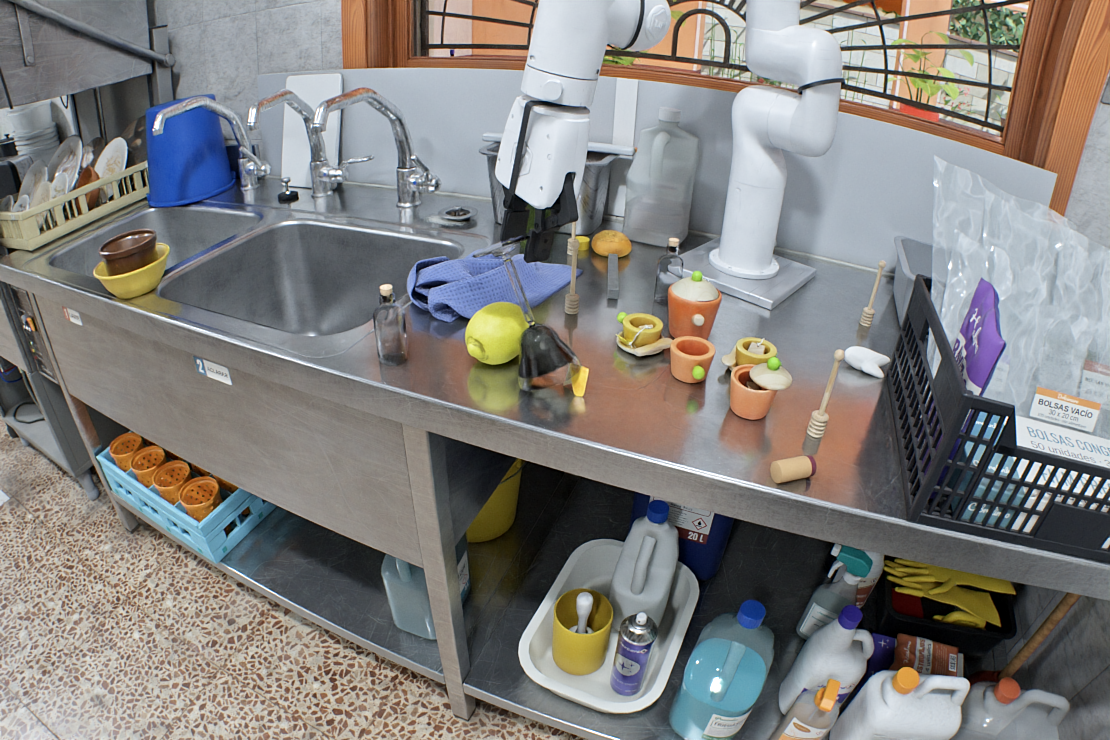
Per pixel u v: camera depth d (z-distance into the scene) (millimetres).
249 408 901
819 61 763
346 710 1184
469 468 958
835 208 1102
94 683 1099
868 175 1045
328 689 1223
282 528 1397
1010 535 517
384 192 1417
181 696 1132
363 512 913
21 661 1099
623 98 1148
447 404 704
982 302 535
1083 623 880
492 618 1230
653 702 1071
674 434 670
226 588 1424
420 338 827
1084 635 865
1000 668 1058
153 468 1322
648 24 567
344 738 1124
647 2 553
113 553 1453
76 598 1293
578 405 710
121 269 890
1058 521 487
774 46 799
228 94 1531
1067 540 492
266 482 992
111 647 1195
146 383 1018
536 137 598
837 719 976
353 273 1280
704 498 632
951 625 1055
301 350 798
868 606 1251
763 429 683
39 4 1045
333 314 1360
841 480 610
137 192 1433
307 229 1270
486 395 720
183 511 1300
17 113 1731
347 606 1225
